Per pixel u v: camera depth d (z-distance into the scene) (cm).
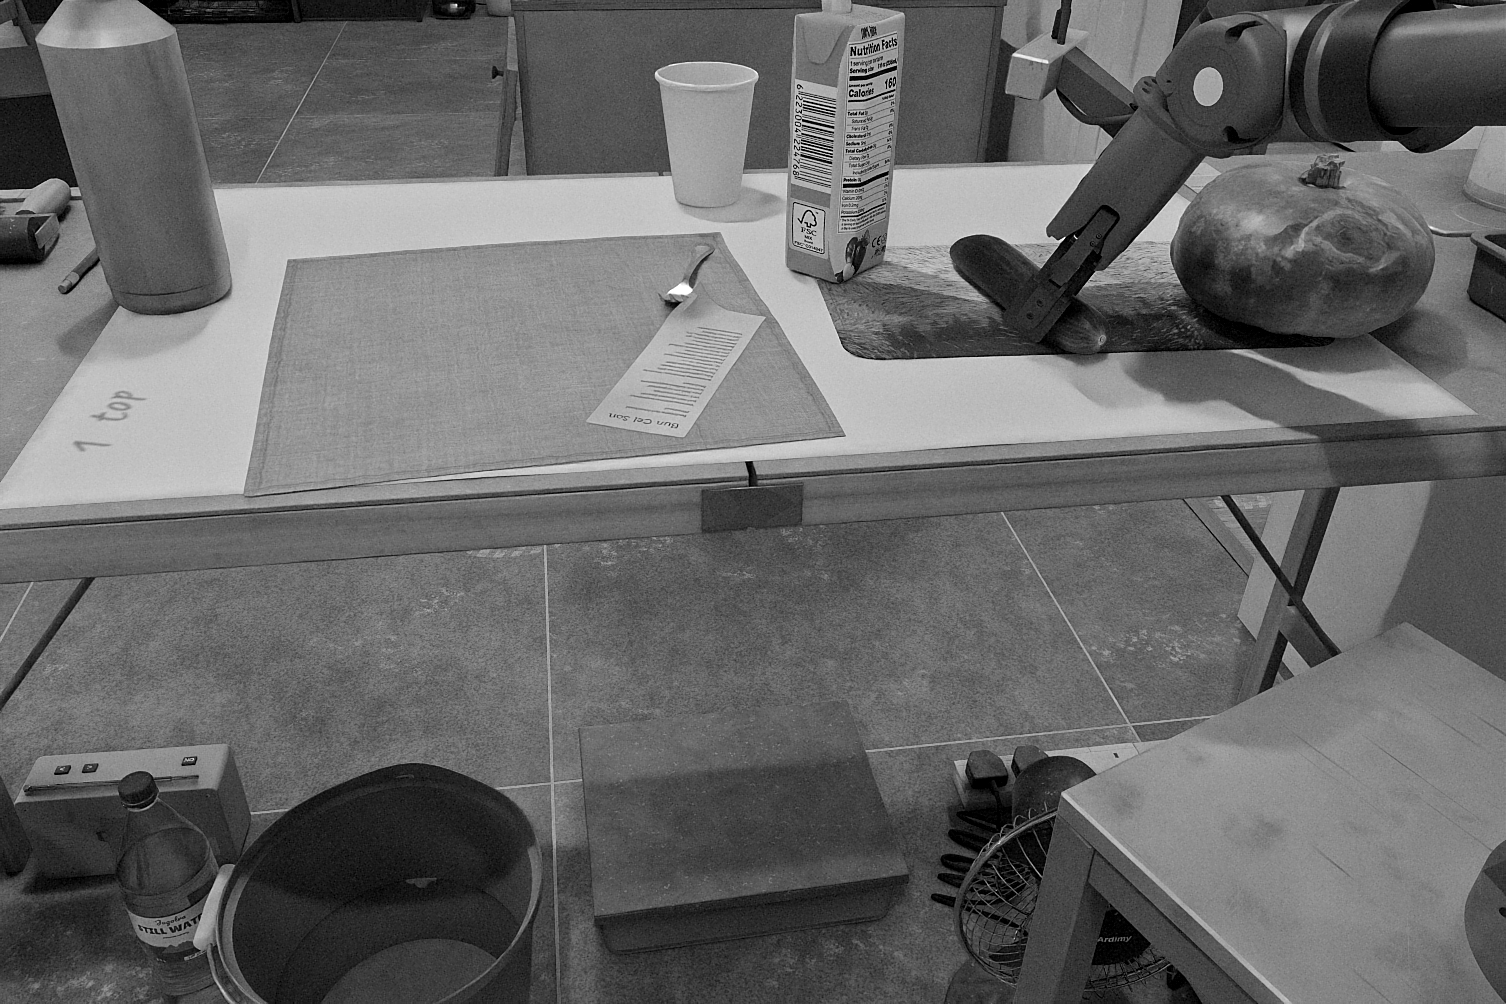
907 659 179.4
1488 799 62.3
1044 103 253.5
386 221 103.2
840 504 72.2
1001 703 171.8
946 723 168.1
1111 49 229.8
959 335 86.2
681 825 139.9
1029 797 117.0
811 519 72.4
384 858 125.9
